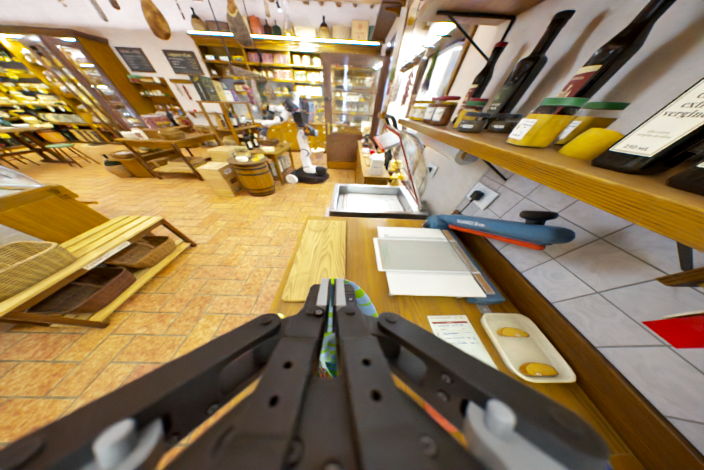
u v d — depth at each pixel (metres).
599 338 0.317
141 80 3.778
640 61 0.299
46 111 4.419
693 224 0.115
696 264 0.235
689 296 0.238
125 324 1.067
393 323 0.072
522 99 0.502
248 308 1.182
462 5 0.497
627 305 0.289
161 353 0.956
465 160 0.530
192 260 1.505
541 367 0.343
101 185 2.619
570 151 0.239
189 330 1.055
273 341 0.067
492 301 0.436
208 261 1.503
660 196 0.129
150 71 3.747
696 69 0.249
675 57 0.266
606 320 0.310
